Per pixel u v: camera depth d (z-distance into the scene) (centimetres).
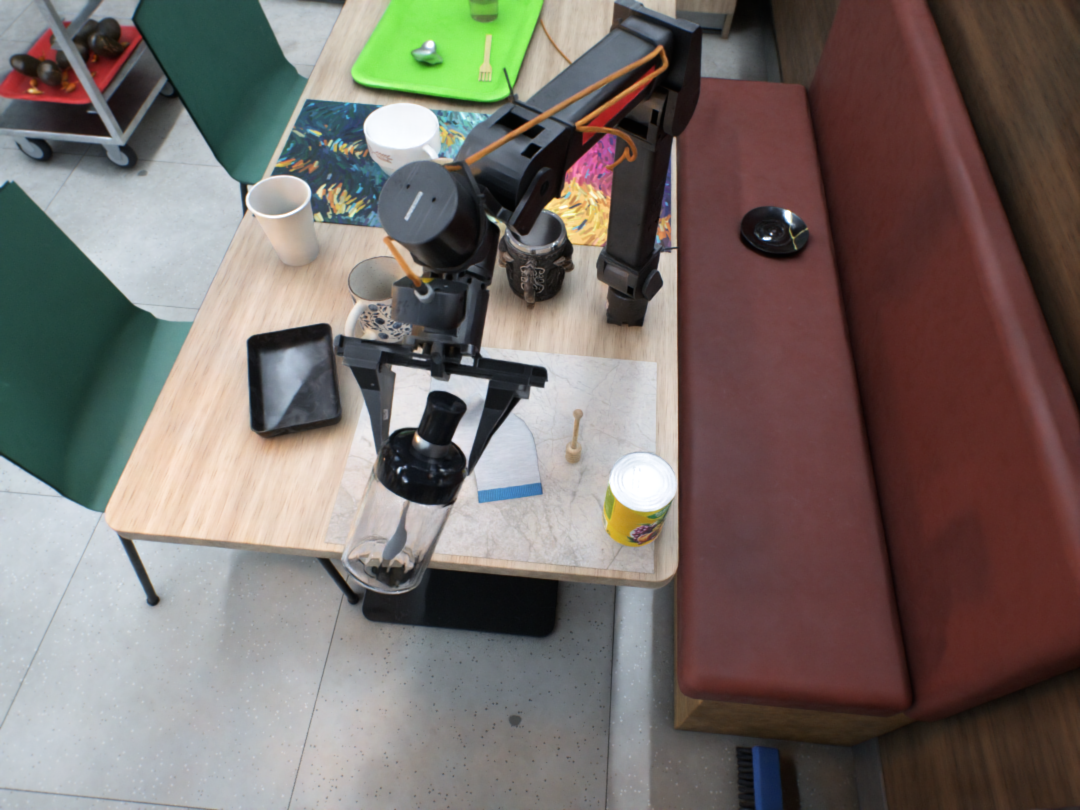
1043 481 83.1
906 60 131.0
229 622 153.2
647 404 97.7
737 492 123.7
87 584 156.6
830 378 137.7
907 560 113.6
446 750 141.1
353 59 139.5
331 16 282.8
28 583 156.3
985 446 95.2
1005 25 113.7
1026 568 84.6
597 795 137.8
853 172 152.6
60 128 217.2
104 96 212.7
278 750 140.1
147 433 92.7
